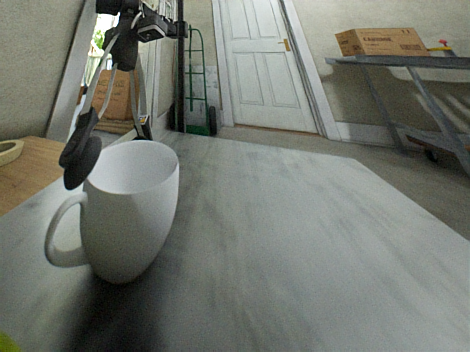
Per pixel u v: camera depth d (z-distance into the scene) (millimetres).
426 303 115
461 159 933
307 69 1787
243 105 1930
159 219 128
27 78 601
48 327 101
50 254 110
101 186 176
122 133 1542
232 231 163
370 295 118
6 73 545
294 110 1764
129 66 271
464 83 1409
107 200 125
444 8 1650
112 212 122
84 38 846
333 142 1464
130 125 1548
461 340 99
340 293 119
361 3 1897
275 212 185
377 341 98
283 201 200
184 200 199
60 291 118
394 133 1316
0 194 298
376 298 117
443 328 104
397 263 138
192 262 136
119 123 1589
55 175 352
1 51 540
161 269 131
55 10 733
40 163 393
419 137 1244
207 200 200
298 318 107
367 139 1442
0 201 283
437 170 1079
